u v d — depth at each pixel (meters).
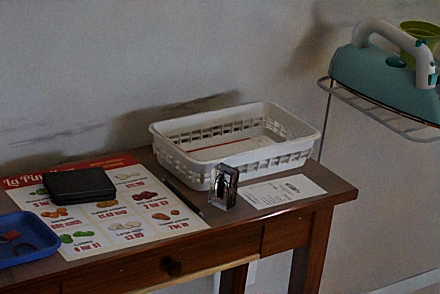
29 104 2.040
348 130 2.586
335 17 2.405
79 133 2.135
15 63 1.985
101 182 2.008
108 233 1.902
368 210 2.757
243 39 2.277
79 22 2.028
